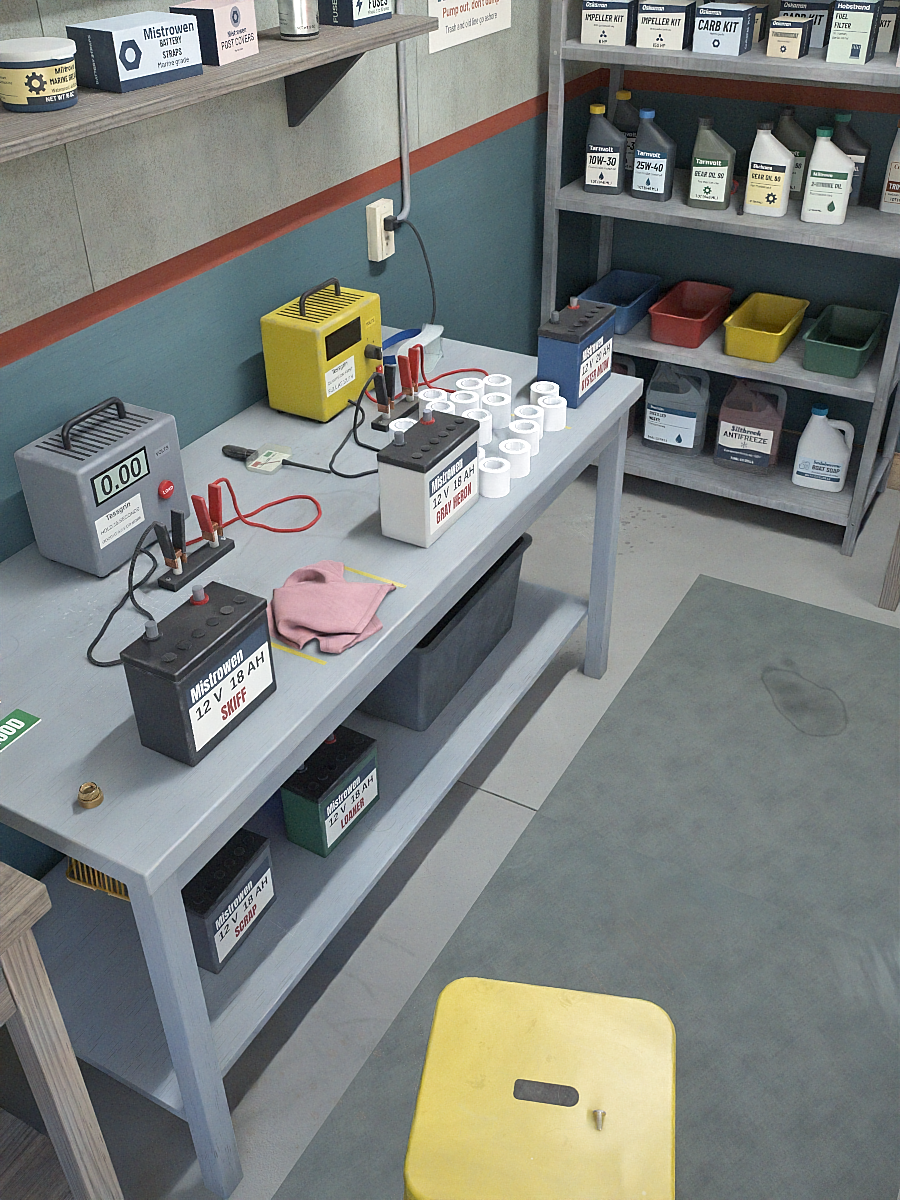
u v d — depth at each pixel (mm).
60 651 1660
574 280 3630
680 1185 1792
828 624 2992
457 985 1336
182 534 1763
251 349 2284
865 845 2363
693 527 3398
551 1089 1226
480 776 2547
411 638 1814
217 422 2253
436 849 2372
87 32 1604
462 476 1909
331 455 2144
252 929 1957
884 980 2095
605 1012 1303
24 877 1233
